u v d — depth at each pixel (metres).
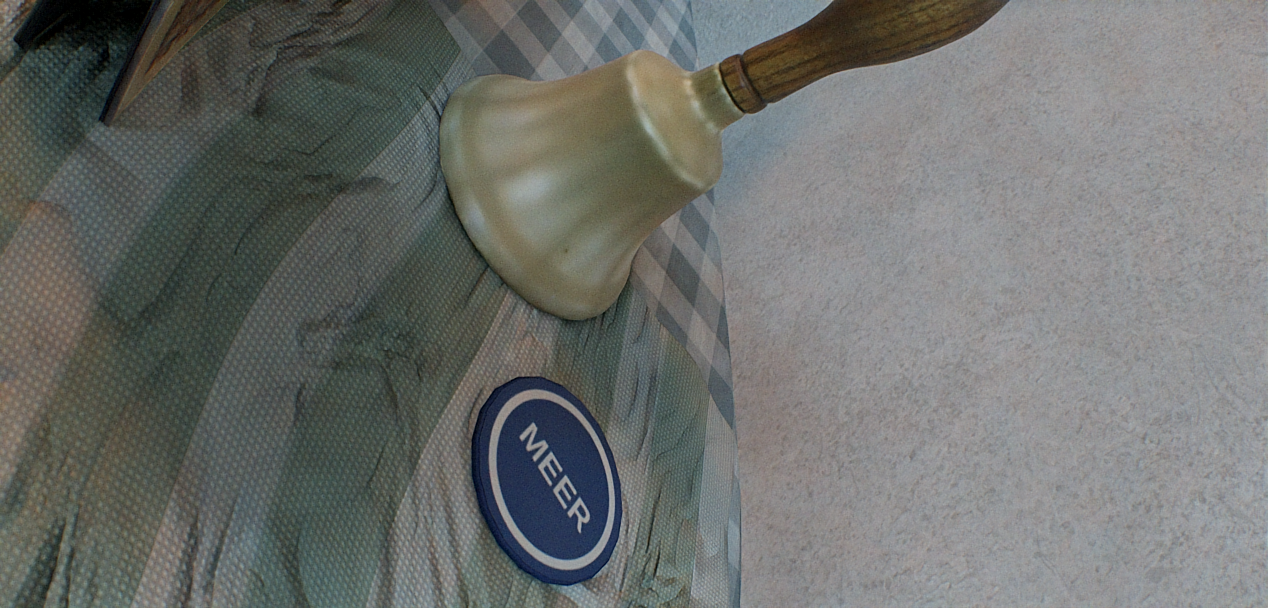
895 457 0.332
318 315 0.162
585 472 0.214
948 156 0.463
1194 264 0.285
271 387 0.147
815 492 0.347
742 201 0.587
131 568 0.108
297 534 0.140
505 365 0.206
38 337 0.108
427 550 0.164
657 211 0.218
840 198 0.507
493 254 0.210
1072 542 0.246
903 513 0.308
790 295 0.467
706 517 0.259
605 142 0.204
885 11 0.174
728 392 0.306
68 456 0.105
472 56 0.243
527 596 0.183
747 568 0.339
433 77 0.221
